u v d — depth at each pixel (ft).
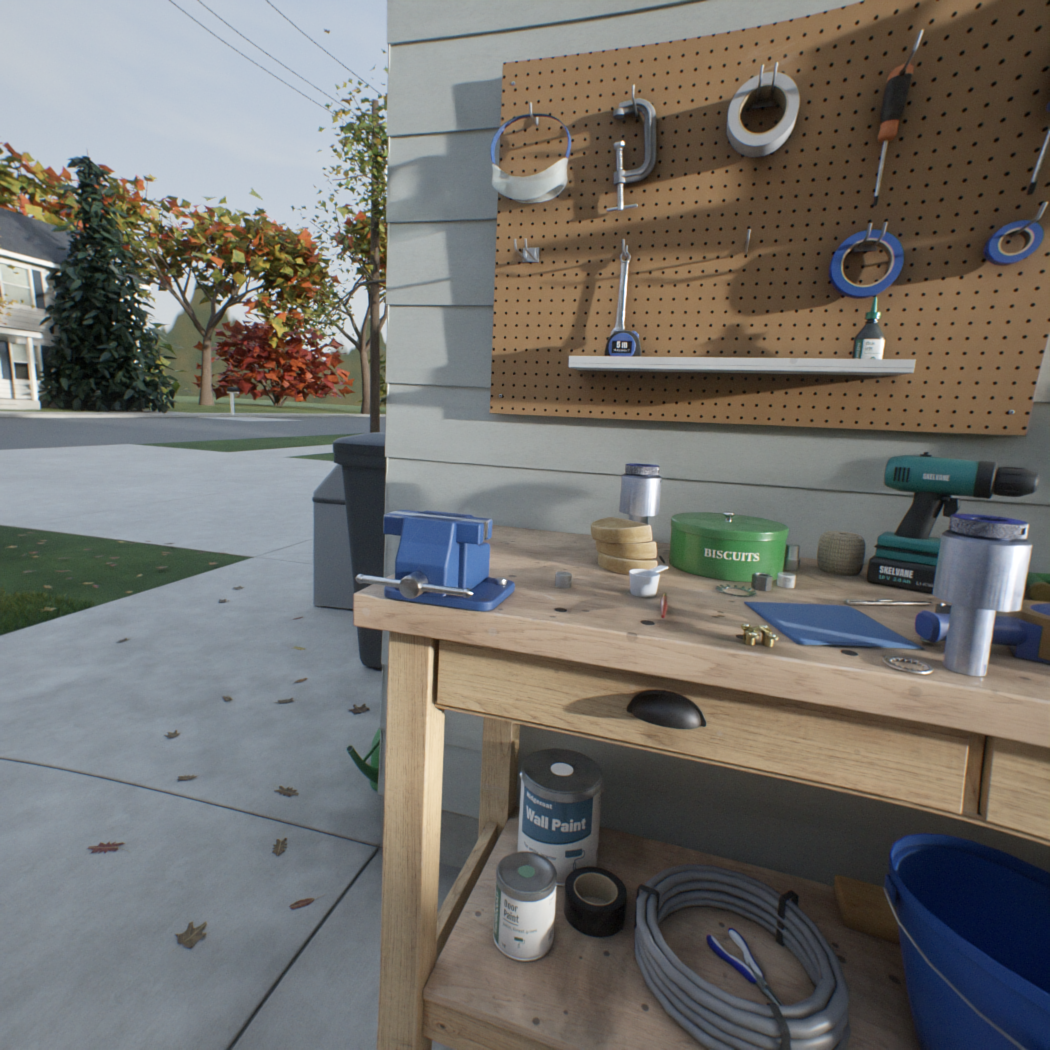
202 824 6.030
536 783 4.296
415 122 4.814
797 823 4.690
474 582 3.104
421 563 2.797
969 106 3.799
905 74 3.767
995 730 2.388
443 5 4.649
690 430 4.529
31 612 11.036
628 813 5.057
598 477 4.774
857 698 2.506
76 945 4.862
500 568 3.704
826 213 4.042
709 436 4.496
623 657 2.759
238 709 8.170
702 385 4.383
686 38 4.149
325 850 5.742
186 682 8.861
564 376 4.652
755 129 4.097
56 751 7.165
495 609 2.967
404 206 4.927
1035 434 3.966
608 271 4.467
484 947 3.818
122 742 7.349
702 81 4.150
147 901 5.174
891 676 2.462
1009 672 2.561
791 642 2.745
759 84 3.847
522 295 4.666
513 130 4.534
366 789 6.627
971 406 3.956
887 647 2.731
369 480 8.829
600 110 4.349
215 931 4.900
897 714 2.473
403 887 3.440
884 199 3.948
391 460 5.270
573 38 4.431
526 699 3.124
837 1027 3.322
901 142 3.894
